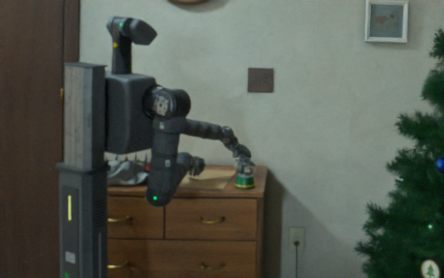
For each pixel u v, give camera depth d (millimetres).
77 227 2251
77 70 2253
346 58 3284
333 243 3321
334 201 3312
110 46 3137
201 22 3187
